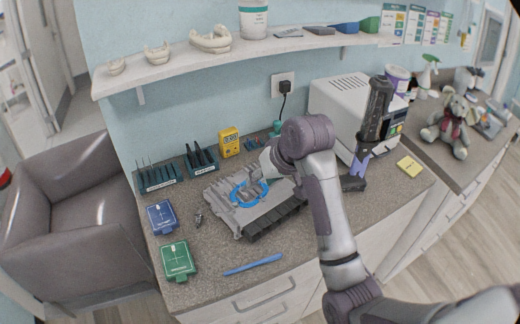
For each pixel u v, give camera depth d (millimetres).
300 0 716
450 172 784
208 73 763
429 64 1034
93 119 2790
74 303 1306
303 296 899
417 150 896
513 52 1839
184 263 599
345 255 409
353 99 769
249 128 959
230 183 757
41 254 816
